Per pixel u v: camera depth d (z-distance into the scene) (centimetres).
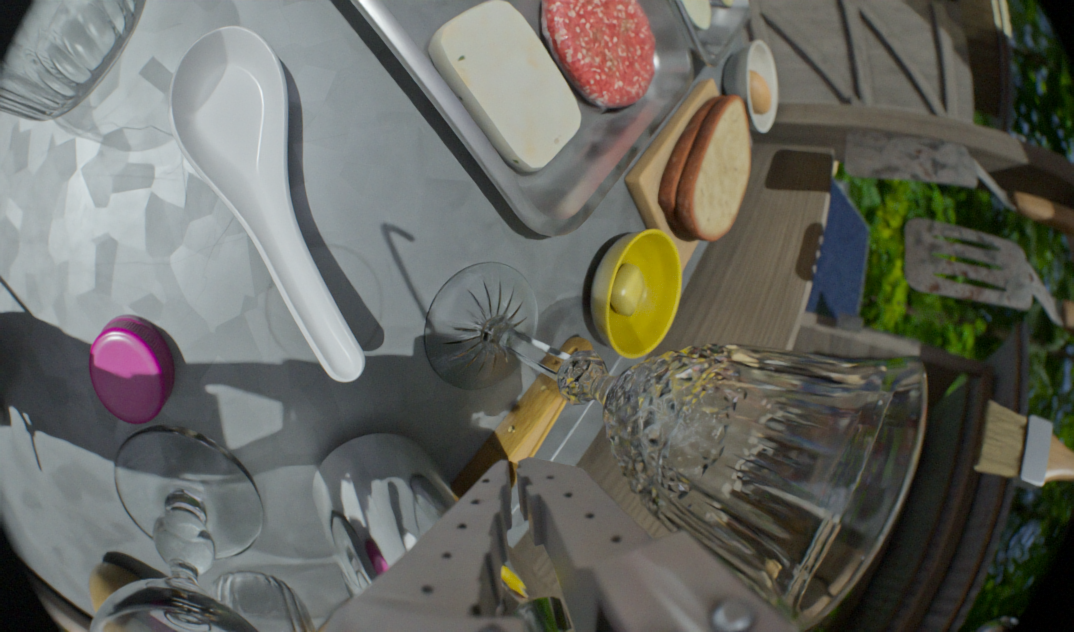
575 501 7.5
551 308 21.4
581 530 6.3
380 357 15.3
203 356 10.0
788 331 23.7
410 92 13.5
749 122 29.8
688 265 31.6
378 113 12.9
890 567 105.4
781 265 27.3
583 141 19.9
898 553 105.9
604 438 27.2
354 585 8.3
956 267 12.7
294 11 9.2
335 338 10.9
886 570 107.5
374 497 11.0
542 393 20.7
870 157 22.0
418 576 5.1
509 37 14.1
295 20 9.4
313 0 9.5
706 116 24.0
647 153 23.7
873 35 122.6
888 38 113.7
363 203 13.5
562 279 21.5
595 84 17.6
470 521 6.9
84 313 5.9
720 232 26.0
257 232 9.7
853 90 161.9
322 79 11.0
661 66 22.4
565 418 24.5
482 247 17.6
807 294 25.3
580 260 22.2
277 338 12.1
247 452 11.5
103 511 5.5
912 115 21.7
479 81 13.8
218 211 9.7
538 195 18.4
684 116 24.7
